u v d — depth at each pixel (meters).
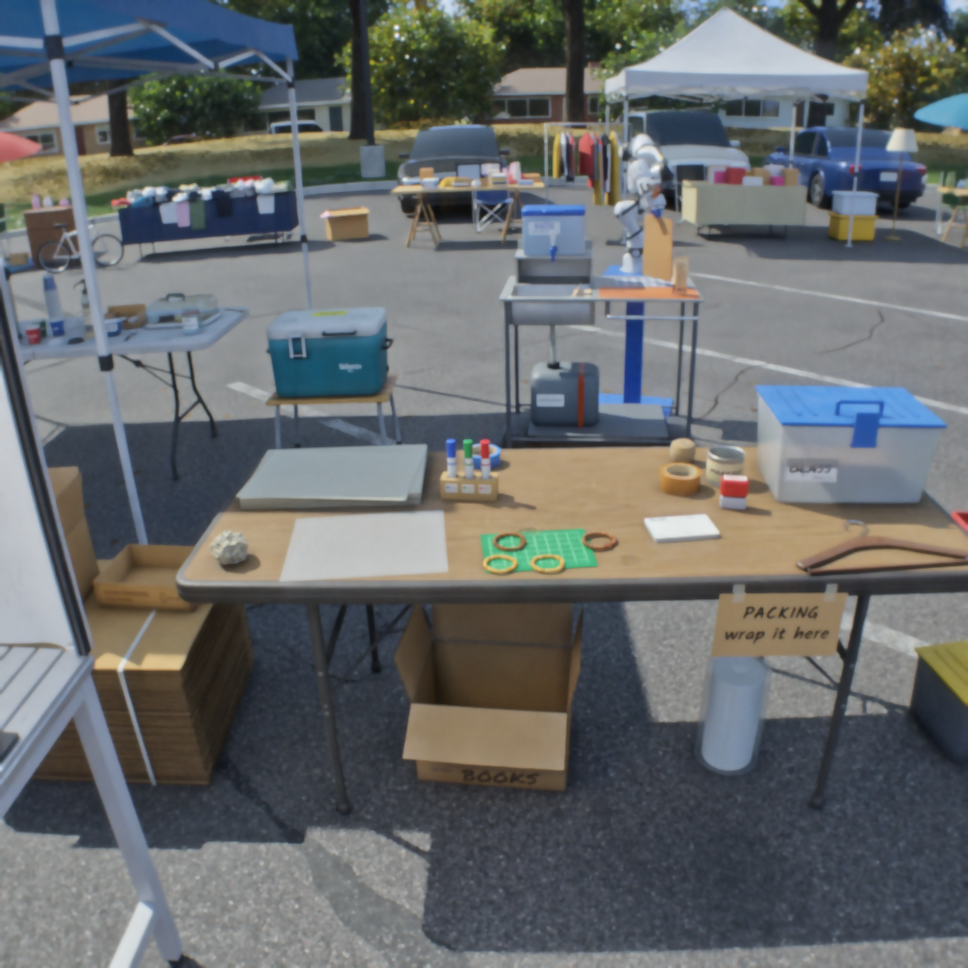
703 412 4.815
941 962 1.613
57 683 1.292
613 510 2.017
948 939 1.661
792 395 2.088
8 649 1.386
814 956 1.654
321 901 1.848
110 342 3.870
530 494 2.116
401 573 1.776
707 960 1.667
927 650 2.272
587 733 2.365
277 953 1.717
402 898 1.855
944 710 2.166
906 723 2.313
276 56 5.008
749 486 2.116
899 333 6.470
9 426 1.214
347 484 2.128
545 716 2.048
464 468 2.283
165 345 3.803
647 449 2.366
